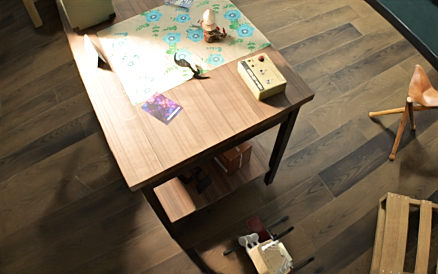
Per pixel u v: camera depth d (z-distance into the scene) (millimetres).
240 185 1460
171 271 1450
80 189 1637
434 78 2028
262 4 2324
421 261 1337
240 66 992
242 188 1653
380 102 1913
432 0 1811
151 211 1591
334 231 1540
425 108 1500
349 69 2034
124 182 1661
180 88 1004
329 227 1551
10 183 1638
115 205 1601
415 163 1712
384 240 1401
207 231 1547
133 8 1192
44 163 1704
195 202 1421
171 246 1509
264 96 970
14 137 1782
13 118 1848
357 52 2111
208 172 1488
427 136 1799
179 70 1036
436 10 1823
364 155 1739
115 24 1149
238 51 1076
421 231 1411
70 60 2068
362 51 2118
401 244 1386
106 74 1033
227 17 1159
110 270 1441
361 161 1722
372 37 2192
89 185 1649
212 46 1086
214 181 1468
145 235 1532
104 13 1105
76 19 1066
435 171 1685
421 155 1737
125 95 992
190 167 1025
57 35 2196
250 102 980
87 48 1072
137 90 999
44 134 1793
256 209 1600
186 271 1452
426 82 1457
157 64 1050
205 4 1195
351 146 1766
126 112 963
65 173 1678
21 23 2296
